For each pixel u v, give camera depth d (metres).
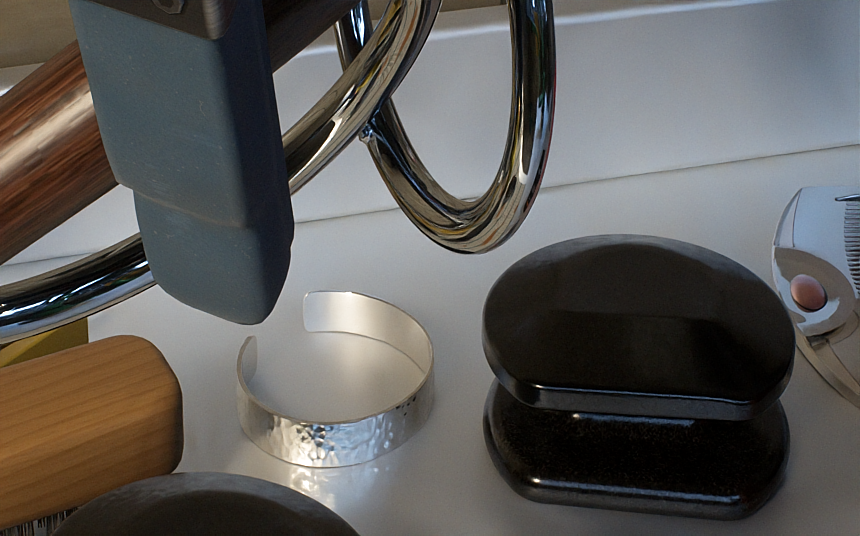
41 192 0.282
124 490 0.543
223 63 0.241
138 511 0.530
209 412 0.639
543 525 0.601
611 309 0.611
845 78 0.763
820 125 0.767
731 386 0.592
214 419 0.636
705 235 0.724
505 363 0.600
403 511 0.604
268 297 0.280
